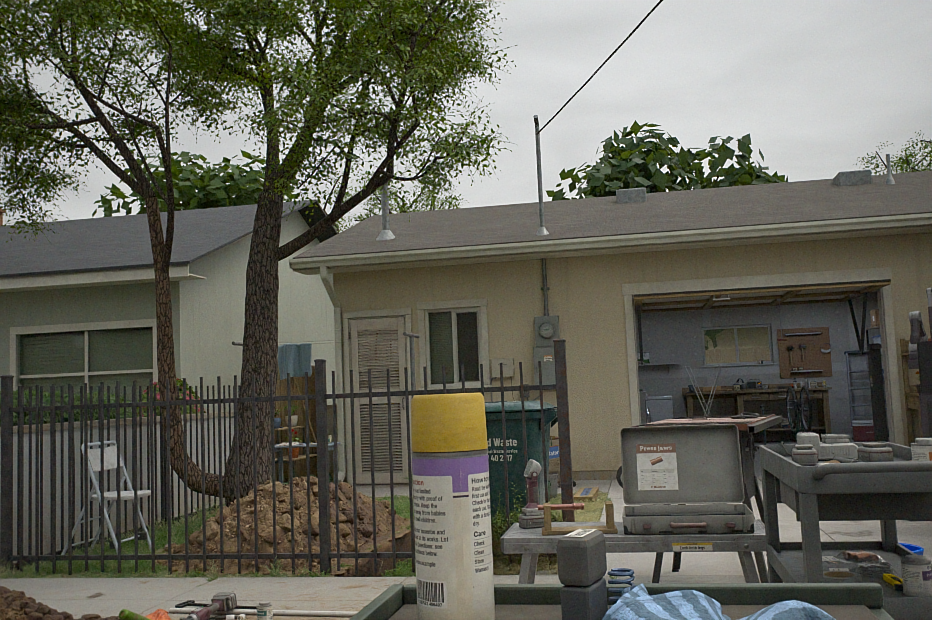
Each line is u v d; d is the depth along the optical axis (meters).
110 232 15.211
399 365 11.090
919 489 2.400
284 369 9.579
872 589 0.798
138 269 11.943
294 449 10.200
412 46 6.948
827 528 6.506
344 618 4.466
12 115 8.016
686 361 16.233
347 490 7.141
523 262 10.903
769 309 16.038
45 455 6.900
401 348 11.103
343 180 7.869
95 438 7.540
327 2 6.555
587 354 10.669
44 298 12.753
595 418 10.591
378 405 11.116
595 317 10.687
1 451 6.145
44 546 6.827
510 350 10.845
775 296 10.817
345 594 5.006
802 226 9.793
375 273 11.241
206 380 12.988
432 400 0.767
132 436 7.651
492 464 5.904
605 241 10.191
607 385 10.596
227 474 7.668
